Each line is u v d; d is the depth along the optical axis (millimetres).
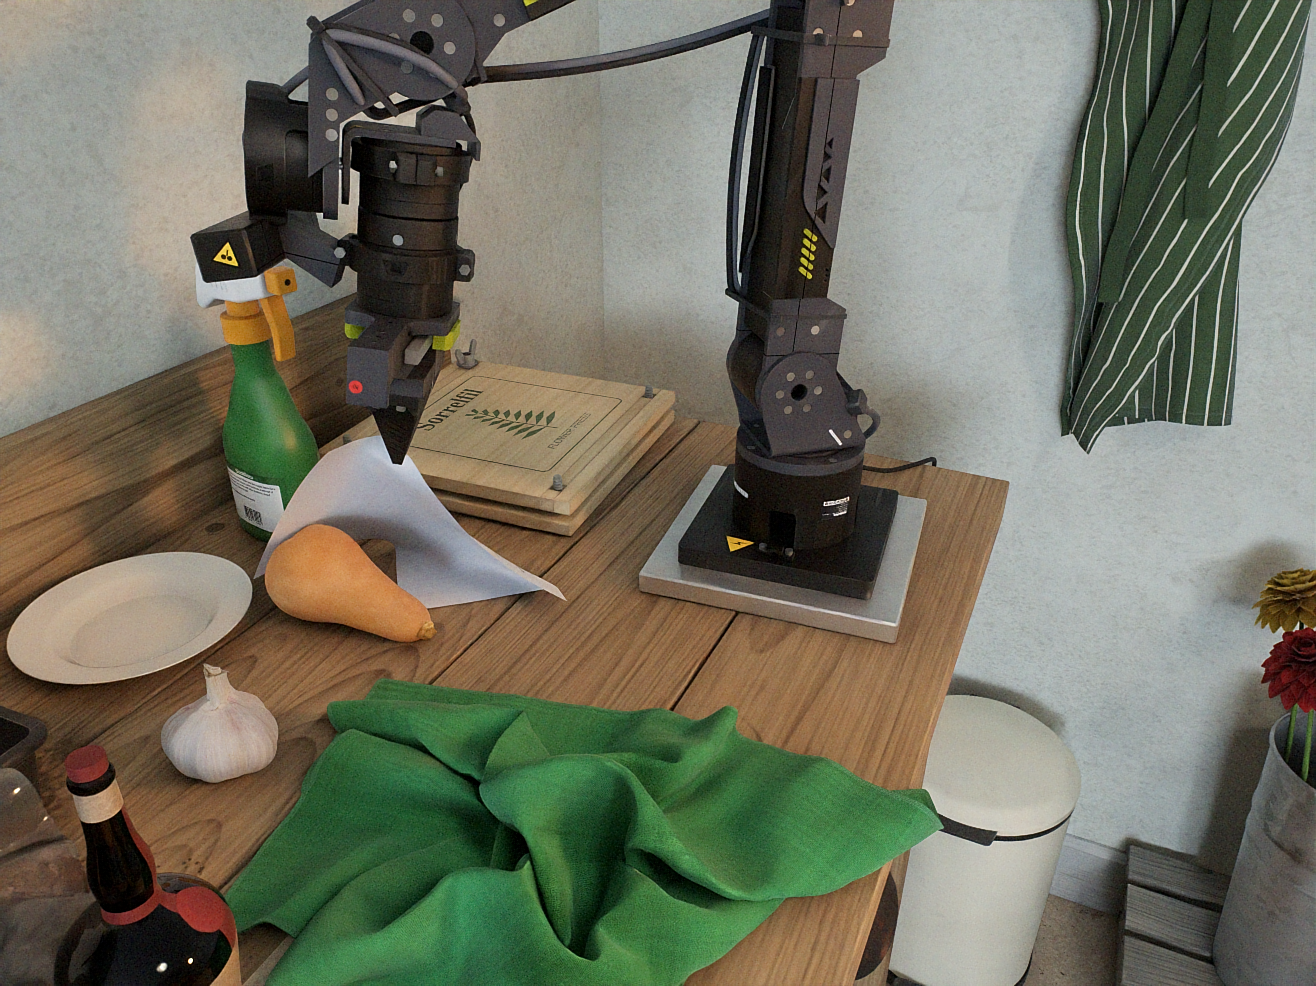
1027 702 1441
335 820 532
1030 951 1384
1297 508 1171
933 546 787
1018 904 1283
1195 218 980
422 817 533
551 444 862
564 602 716
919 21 1118
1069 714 1420
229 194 807
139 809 542
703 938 448
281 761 574
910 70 1144
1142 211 1022
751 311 685
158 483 777
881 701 624
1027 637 1395
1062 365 1215
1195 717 1340
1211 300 1064
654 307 1420
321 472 633
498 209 1159
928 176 1186
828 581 695
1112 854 1481
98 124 694
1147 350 1064
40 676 609
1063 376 1220
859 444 708
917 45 1130
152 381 761
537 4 518
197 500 815
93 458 720
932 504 847
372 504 704
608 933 437
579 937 464
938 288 1238
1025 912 1300
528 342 1283
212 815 538
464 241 1111
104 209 711
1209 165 957
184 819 536
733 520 757
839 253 1272
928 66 1134
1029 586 1360
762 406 669
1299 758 1191
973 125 1141
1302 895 1104
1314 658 978
